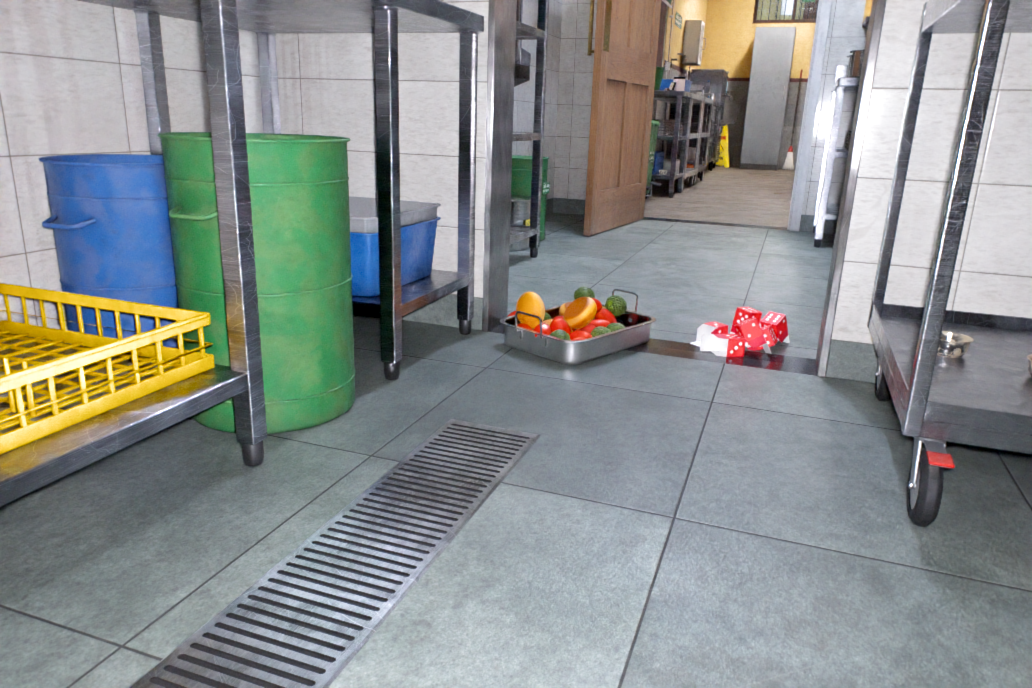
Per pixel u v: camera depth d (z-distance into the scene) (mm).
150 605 951
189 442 1414
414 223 1925
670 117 8932
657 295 2740
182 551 1068
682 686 844
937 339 1110
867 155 1744
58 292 1362
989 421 1117
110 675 833
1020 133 1631
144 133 1832
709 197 6450
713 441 1496
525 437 1481
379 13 1543
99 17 1679
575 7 4659
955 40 1628
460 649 890
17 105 1530
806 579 1051
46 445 975
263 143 1303
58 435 1006
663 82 6697
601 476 1333
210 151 1298
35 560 1036
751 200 6309
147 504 1190
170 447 1391
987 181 1675
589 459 1398
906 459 1444
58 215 1492
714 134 9547
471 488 1269
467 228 2070
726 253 3680
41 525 1122
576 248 3681
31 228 1591
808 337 2258
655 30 4458
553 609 968
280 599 965
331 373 1501
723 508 1236
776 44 10188
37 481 922
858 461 1428
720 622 954
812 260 3564
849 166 1777
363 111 2163
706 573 1056
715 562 1084
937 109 1673
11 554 1048
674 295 2749
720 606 985
